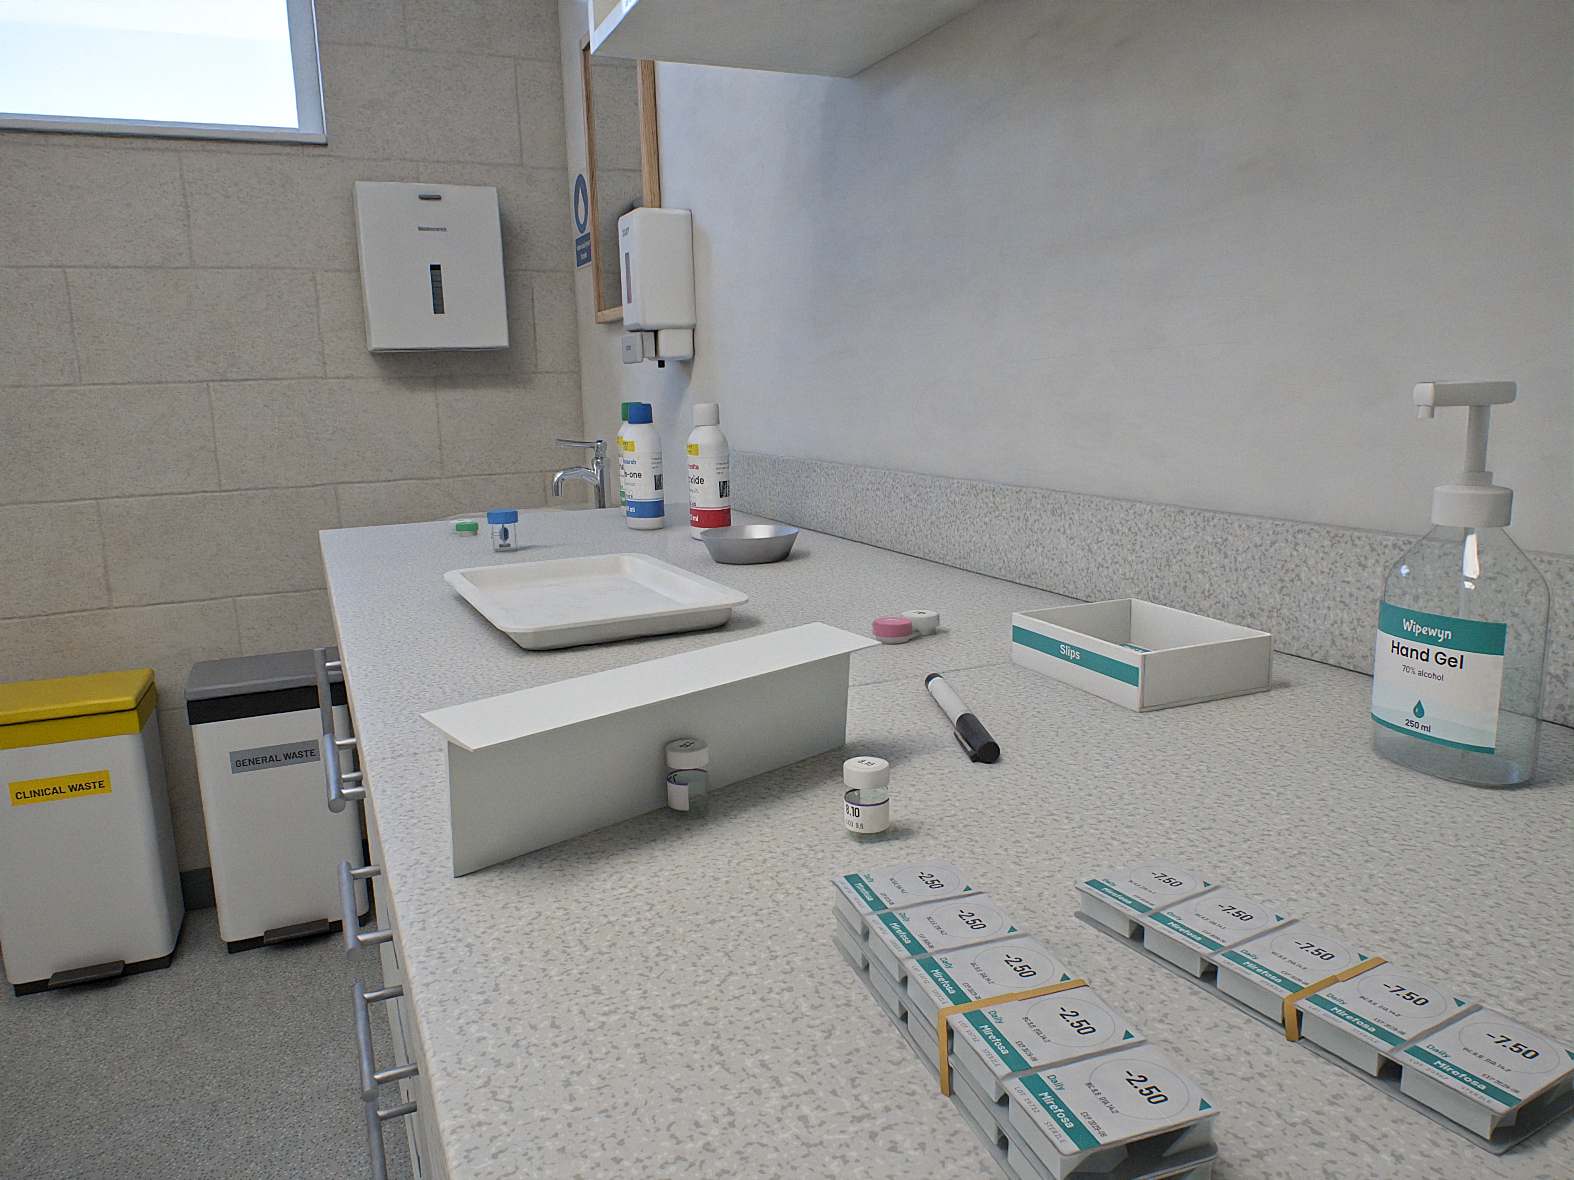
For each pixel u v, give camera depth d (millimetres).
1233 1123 284
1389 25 647
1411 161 644
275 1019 1945
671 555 1254
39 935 2026
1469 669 495
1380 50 654
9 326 2078
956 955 326
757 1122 291
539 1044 328
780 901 414
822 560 1188
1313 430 727
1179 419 836
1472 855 434
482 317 2309
